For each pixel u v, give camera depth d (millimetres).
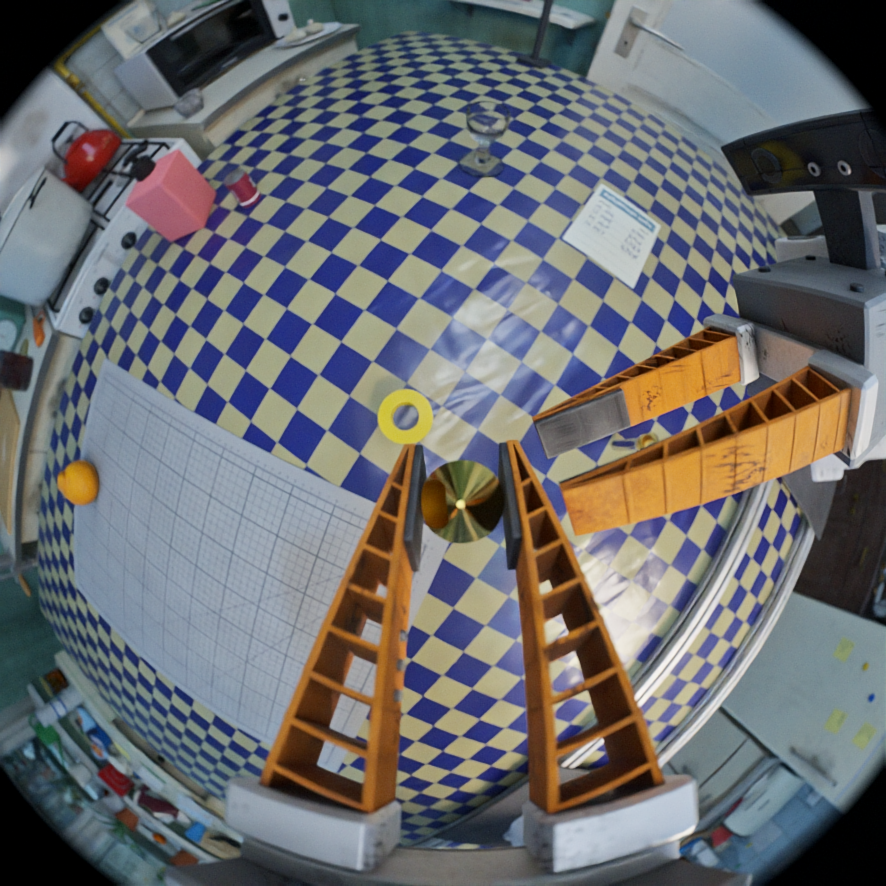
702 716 298
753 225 347
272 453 335
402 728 328
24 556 395
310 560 331
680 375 95
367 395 337
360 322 338
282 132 345
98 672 323
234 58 311
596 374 338
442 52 353
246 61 350
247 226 341
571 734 329
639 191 345
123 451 331
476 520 77
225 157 344
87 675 321
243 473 332
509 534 75
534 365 338
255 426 336
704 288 342
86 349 337
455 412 337
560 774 291
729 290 343
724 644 332
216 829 397
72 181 243
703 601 306
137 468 331
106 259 384
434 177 343
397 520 73
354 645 54
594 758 327
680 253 343
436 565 331
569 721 329
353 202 342
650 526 335
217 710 324
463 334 338
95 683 321
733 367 91
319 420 336
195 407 336
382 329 338
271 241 340
